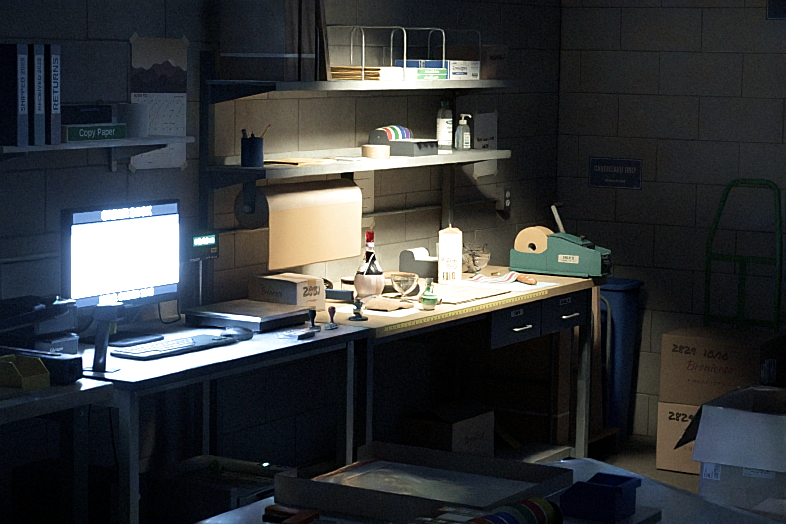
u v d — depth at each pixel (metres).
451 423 7.180
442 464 4.036
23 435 5.796
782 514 5.115
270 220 6.411
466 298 6.788
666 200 8.642
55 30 5.785
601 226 8.828
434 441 7.218
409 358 7.840
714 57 8.455
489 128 8.293
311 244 6.642
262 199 6.407
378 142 7.276
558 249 7.562
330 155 7.080
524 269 7.637
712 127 8.490
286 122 6.918
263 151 6.436
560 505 3.723
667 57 8.574
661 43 8.583
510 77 8.442
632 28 8.651
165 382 5.154
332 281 7.272
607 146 8.773
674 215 8.628
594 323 8.209
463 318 6.716
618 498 3.670
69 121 5.569
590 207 8.848
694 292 8.611
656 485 4.506
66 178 5.880
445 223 7.936
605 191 8.799
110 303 5.174
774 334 8.047
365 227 7.456
